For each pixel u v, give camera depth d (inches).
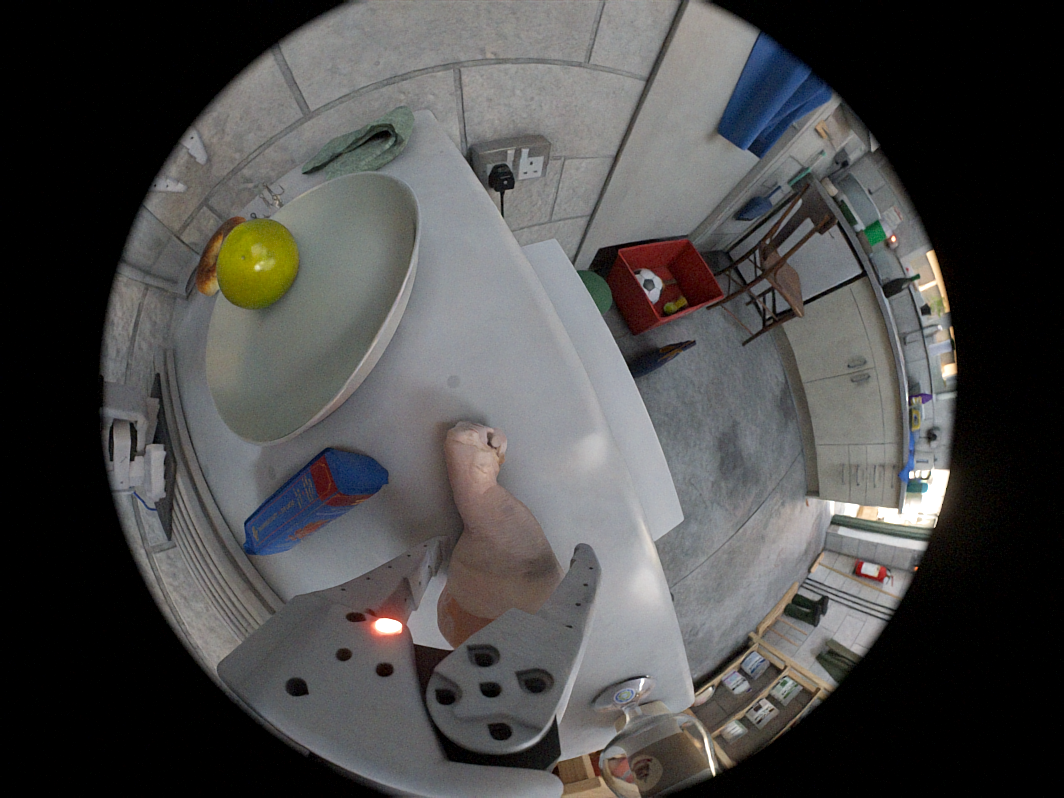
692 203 27.74
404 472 4.59
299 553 3.87
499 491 3.93
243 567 2.97
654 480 5.75
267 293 3.67
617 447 5.21
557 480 4.84
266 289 3.57
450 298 5.21
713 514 38.50
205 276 3.64
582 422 5.06
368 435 4.62
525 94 8.58
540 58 5.89
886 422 15.06
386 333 3.72
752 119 7.73
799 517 40.44
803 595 32.24
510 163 13.07
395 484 4.53
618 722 3.22
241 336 4.04
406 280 3.57
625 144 14.15
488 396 4.97
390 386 4.82
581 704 3.66
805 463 42.88
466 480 3.74
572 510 4.77
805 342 35.76
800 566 38.03
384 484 4.21
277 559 3.68
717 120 10.98
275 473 4.15
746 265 44.26
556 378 5.14
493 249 5.50
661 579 4.70
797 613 26.57
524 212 21.21
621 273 36.32
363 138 4.98
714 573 36.43
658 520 5.60
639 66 6.20
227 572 2.30
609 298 34.55
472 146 11.54
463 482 3.74
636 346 41.85
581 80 7.80
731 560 37.15
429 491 4.58
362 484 3.55
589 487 4.87
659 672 4.01
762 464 41.25
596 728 3.30
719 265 48.35
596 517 4.78
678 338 43.09
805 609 26.76
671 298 44.22
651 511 5.62
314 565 3.88
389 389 4.81
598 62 6.23
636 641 4.26
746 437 41.69
